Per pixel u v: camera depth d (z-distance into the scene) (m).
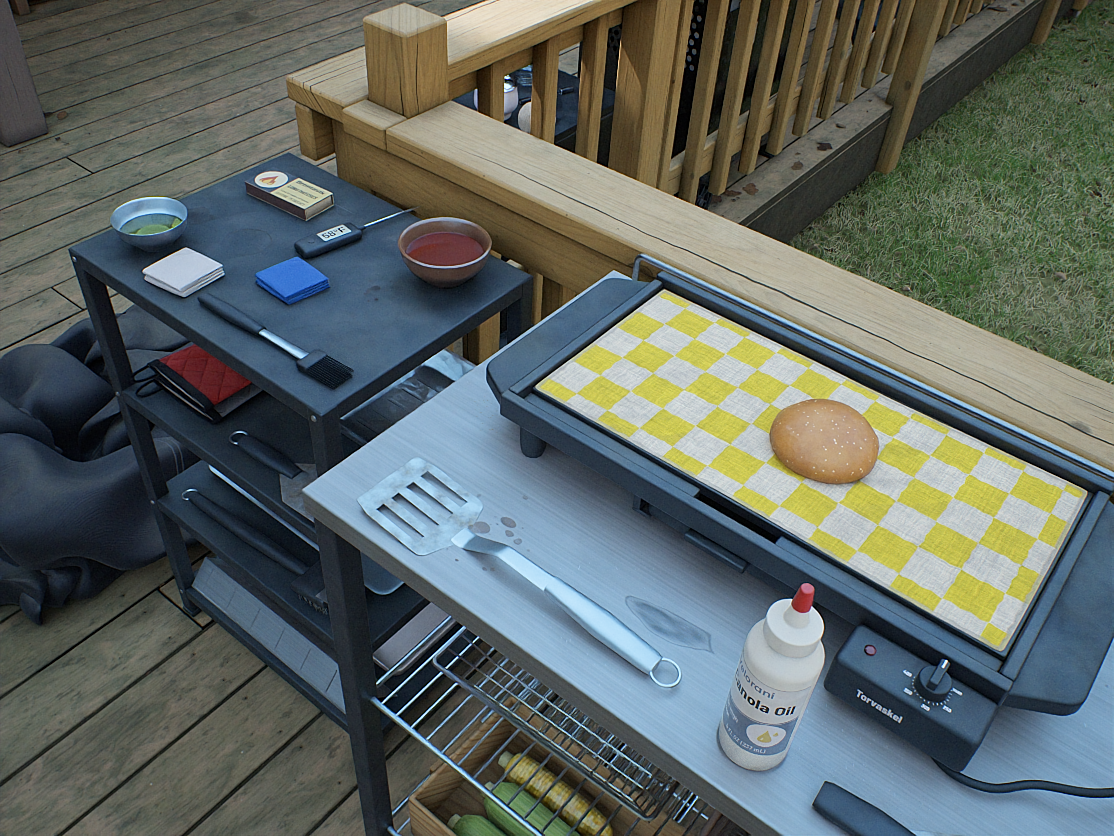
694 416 0.938
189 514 1.630
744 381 0.981
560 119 2.364
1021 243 3.766
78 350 2.197
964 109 4.569
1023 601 0.798
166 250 1.343
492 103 1.824
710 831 1.003
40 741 1.664
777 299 1.171
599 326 1.023
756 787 0.739
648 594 0.865
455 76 1.636
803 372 0.997
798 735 0.773
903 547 0.833
